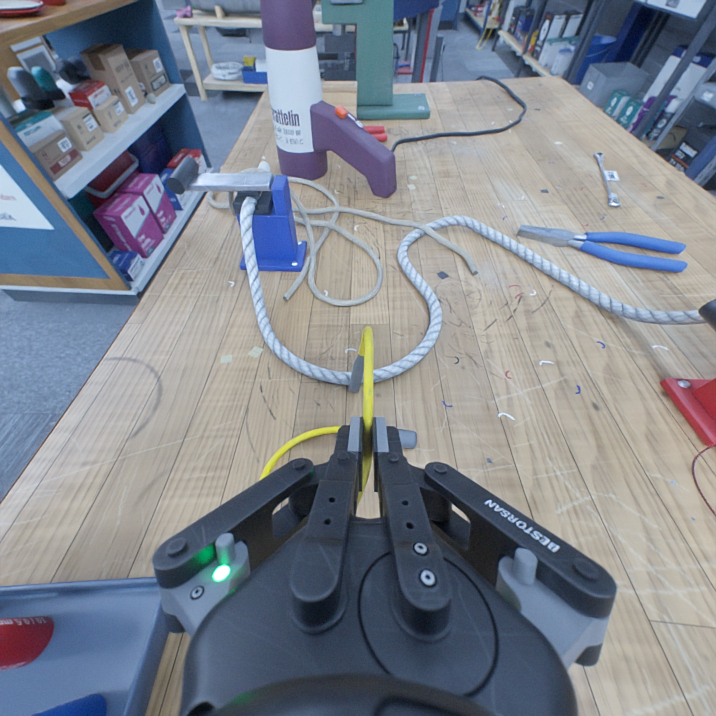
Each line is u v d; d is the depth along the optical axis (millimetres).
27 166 1125
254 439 261
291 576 77
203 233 449
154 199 1736
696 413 265
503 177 539
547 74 3326
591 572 84
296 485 121
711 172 1861
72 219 1263
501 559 97
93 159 1368
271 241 380
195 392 289
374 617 76
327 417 272
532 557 90
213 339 329
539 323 338
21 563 214
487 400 282
